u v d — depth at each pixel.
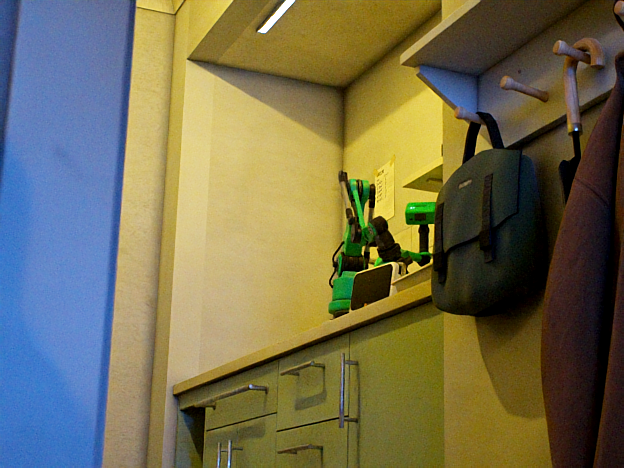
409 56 2.048
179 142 4.132
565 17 1.873
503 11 1.864
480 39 1.967
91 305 0.652
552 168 1.883
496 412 1.942
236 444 3.261
